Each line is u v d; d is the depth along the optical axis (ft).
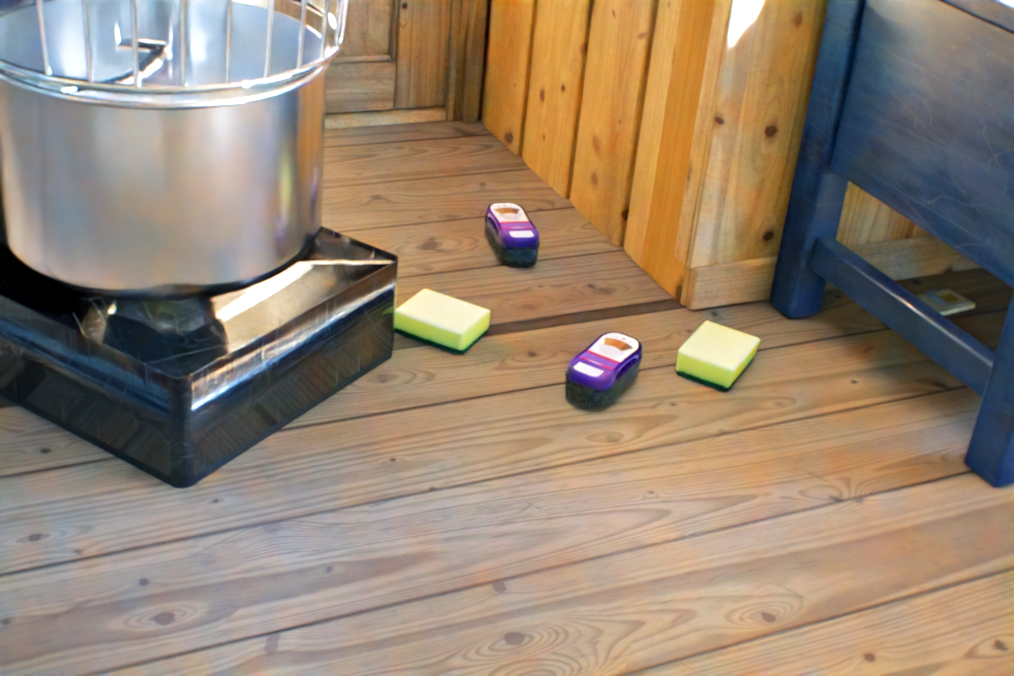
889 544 4.283
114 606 3.688
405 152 6.719
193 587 3.786
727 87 5.110
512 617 3.809
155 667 3.505
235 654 3.575
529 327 5.284
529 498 4.307
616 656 3.712
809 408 4.960
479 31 6.925
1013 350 4.457
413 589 3.871
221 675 3.504
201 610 3.709
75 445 4.314
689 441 4.688
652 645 3.765
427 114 7.090
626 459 4.553
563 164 6.374
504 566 4.001
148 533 3.971
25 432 4.349
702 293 5.506
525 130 6.731
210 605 3.729
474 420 4.669
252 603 3.753
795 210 5.418
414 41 6.903
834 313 5.648
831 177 5.286
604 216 6.078
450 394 4.800
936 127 4.704
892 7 4.828
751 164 5.371
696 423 4.794
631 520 4.259
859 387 5.131
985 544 4.334
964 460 4.729
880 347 5.427
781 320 5.546
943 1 4.531
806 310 5.566
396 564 3.960
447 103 7.105
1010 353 4.470
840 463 4.661
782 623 3.901
